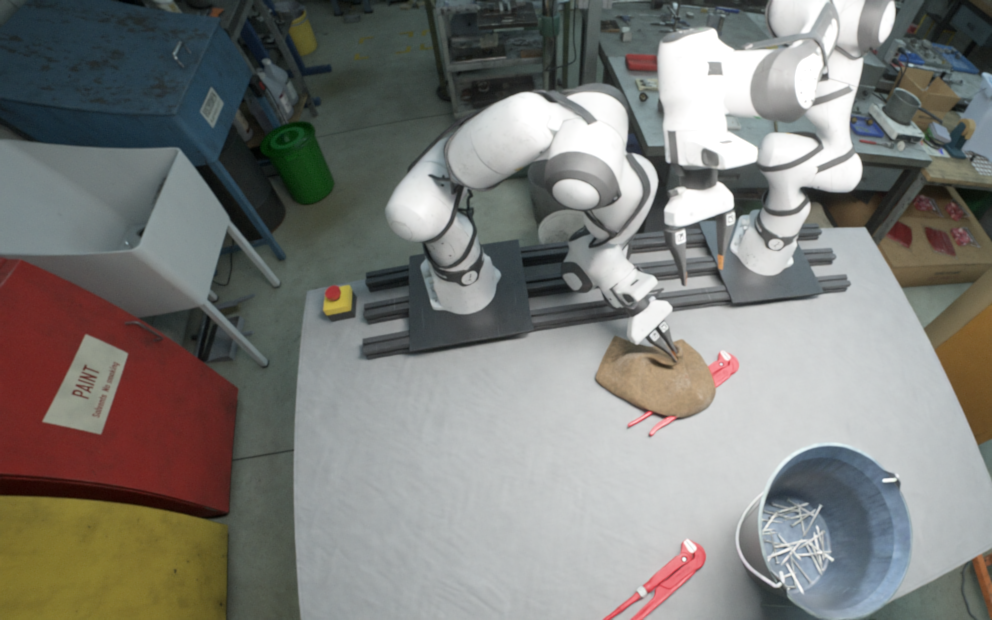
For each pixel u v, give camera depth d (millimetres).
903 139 1761
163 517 1210
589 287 987
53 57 1380
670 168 1648
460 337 1026
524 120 578
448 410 998
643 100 1602
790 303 1244
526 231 2414
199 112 1470
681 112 535
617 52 1779
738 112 571
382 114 2772
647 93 1643
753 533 811
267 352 1940
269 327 1996
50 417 969
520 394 1036
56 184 1333
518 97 577
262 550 1575
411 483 920
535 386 1048
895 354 1221
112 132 1363
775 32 623
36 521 921
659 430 1039
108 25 1508
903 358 1220
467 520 905
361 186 2450
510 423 1004
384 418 971
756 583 913
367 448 937
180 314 1893
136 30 1524
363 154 2575
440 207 735
